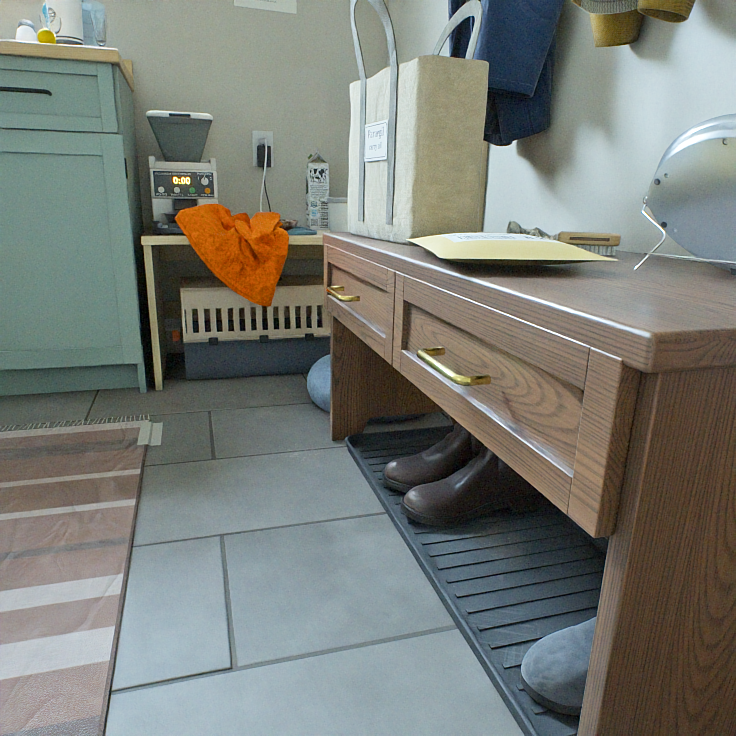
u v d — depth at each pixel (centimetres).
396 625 79.6
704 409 40.8
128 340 160.8
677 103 85.2
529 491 106.5
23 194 144.9
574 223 109.6
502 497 105.9
